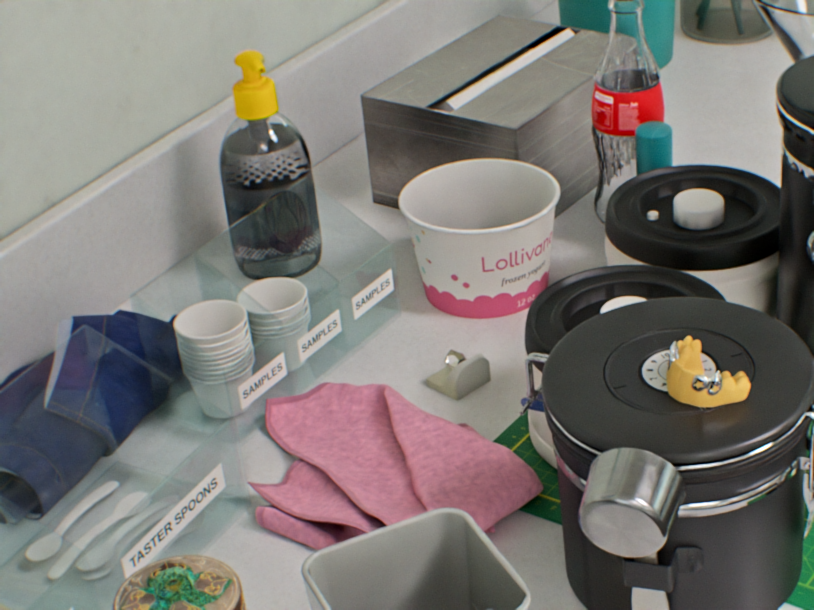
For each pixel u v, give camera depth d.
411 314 1.074
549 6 1.541
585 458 0.745
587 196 1.201
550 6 1.541
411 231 1.053
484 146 1.120
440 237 1.027
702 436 0.728
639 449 0.699
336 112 1.277
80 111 1.051
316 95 1.247
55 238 1.032
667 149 1.068
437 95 1.151
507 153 1.111
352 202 1.216
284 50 1.230
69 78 1.033
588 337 0.799
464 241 1.022
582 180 1.192
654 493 0.688
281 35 1.221
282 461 0.944
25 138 1.012
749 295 0.988
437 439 0.916
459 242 1.024
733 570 0.771
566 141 1.156
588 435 0.737
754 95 1.340
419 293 1.096
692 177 1.042
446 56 1.212
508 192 1.106
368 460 0.930
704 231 1.000
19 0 0.975
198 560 0.680
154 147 1.109
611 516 0.691
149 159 1.095
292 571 0.860
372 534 0.699
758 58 1.407
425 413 0.944
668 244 0.968
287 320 0.991
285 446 0.949
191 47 1.133
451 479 0.881
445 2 1.376
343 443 0.949
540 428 0.918
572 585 0.830
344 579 0.702
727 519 0.750
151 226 1.114
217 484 0.872
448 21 1.389
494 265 1.035
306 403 0.987
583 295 0.930
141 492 0.912
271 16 1.204
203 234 1.168
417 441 0.918
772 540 0.774
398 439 0.926
